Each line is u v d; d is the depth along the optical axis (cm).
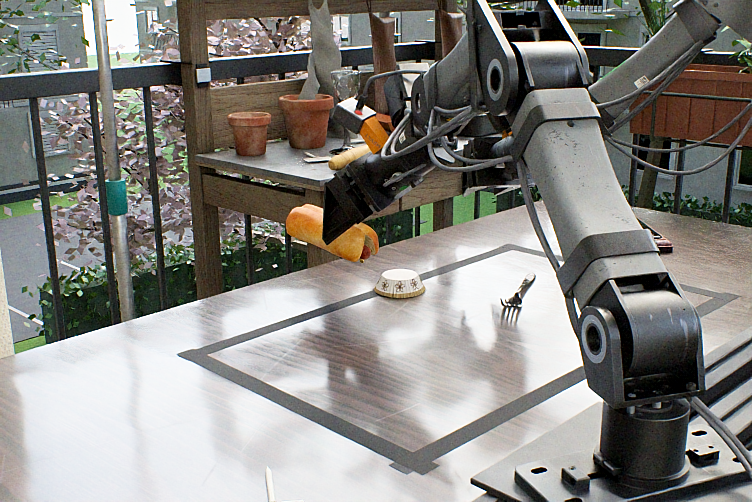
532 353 106.4
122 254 156.8
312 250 158.1
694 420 81.3
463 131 191.6
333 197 118.2
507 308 121.1
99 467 82.2
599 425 79.3
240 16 178.0
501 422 89.8
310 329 114.3
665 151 113.2
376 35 200.6
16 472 81.5
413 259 142.8
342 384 98.6
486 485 70.1
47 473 81.3
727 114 171.5
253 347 108.9
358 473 80.8
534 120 76.7
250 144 171.7
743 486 69.6
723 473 69.6
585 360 69.7
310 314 119.5
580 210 72.8
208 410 92.9
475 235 155.9
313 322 116.7
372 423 89.9
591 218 72.4
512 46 80.3
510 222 164.1
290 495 77.4
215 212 181.1
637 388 68.3
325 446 85.5
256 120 169.6
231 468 81.8
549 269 137.2
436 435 87.4
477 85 93.6
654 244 71.0
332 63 188.7
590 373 69.2
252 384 98.8
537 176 77.4
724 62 185.1
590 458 71.9
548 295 125.9
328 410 92.7
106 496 77.5
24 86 153.8
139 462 83.0
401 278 126.3
